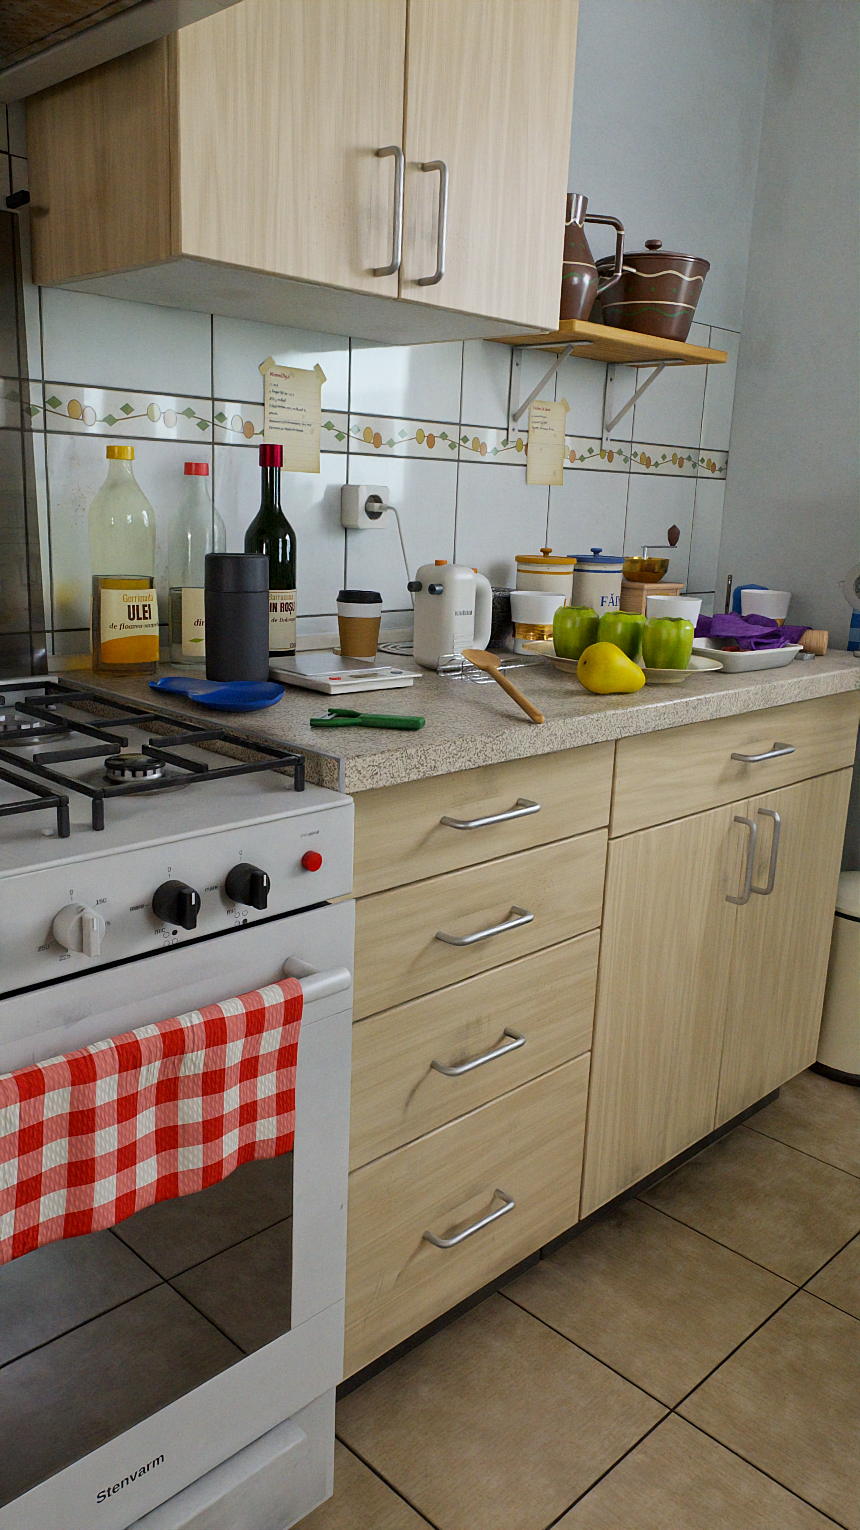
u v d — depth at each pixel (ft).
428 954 4.207
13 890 2.712
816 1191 6.234
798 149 7.689
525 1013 4.714
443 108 4.508
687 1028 5.730
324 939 3.444
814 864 6.422
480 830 4.284
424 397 6.128
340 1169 3.692
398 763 3.713
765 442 8.135
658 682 5.247
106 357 4.815
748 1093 6.377
